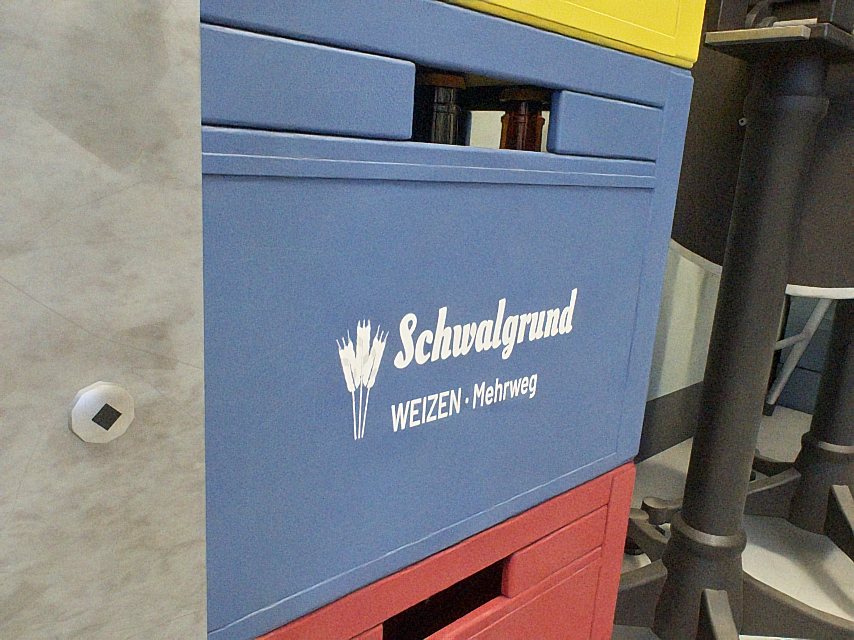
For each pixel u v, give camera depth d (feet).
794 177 1.978
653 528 2.980
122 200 0.332
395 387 1.133
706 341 4.434
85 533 0.356
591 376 1.546
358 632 1.201
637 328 1.631
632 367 1.656
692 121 2.473
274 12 0.849
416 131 2.196
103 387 0.341
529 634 1.608
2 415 0.317
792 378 5.272
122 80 0.321
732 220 2.103
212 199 0.847
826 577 3.084
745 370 2.115
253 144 0.868
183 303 0.365
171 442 0.378
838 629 2.372
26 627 0.346
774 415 5.140
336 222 0.981
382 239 1.045
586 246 1.421
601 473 1.677
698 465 2.251
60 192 0.313
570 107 1.286
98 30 0.309
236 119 0.846
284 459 1.009
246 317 0.915
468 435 1.291
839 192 2.159
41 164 0.306
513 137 2.755
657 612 2.364
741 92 2.339
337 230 0.985
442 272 1.149
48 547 0.344
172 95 0.338
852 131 2.115
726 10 1.916
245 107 0.850
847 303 2.991
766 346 2.102
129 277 0.343
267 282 0.925
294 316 0.967
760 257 2.037
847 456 3.071
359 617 1.195
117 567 0.372
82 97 0.311
